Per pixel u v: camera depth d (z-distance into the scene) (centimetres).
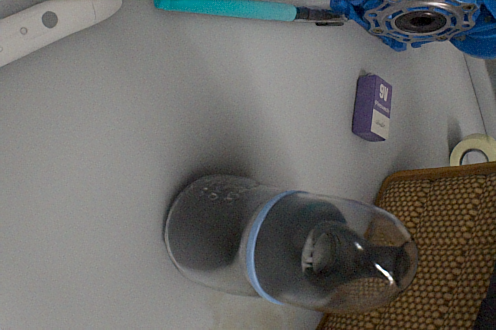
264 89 24.2
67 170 15.2
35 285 12.5
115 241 15.7
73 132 15.9
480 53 31.6
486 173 24.6
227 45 23.1
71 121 16.0
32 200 13.8
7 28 13.6
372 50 33.7
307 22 28.6
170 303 16.3
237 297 18.9
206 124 20.7
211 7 21.6
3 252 12.1
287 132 24.6
